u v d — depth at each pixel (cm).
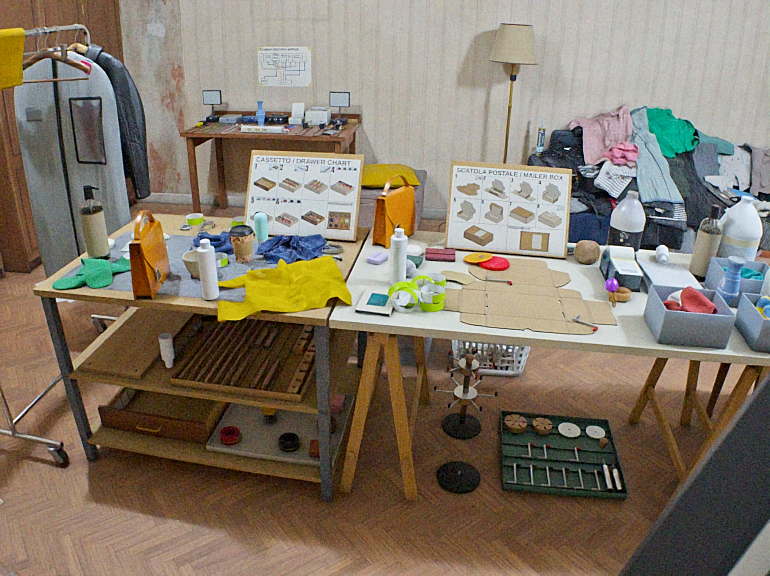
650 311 161.3
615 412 245.3
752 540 12.3
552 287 183.2
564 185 205.4
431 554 179.5
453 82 415.0
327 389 176.8
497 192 208.6
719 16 361.0
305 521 190.9
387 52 412.6
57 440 220.5
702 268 187.4
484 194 209.1
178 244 210.8
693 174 364.1
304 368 195.4
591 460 217.9
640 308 171.9
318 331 167.9
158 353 203.7
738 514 12.6
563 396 256.0
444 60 409.0
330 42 415.4
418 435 232.1
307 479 195.5
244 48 426.4
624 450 223.2
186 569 170.7
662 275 185.6
